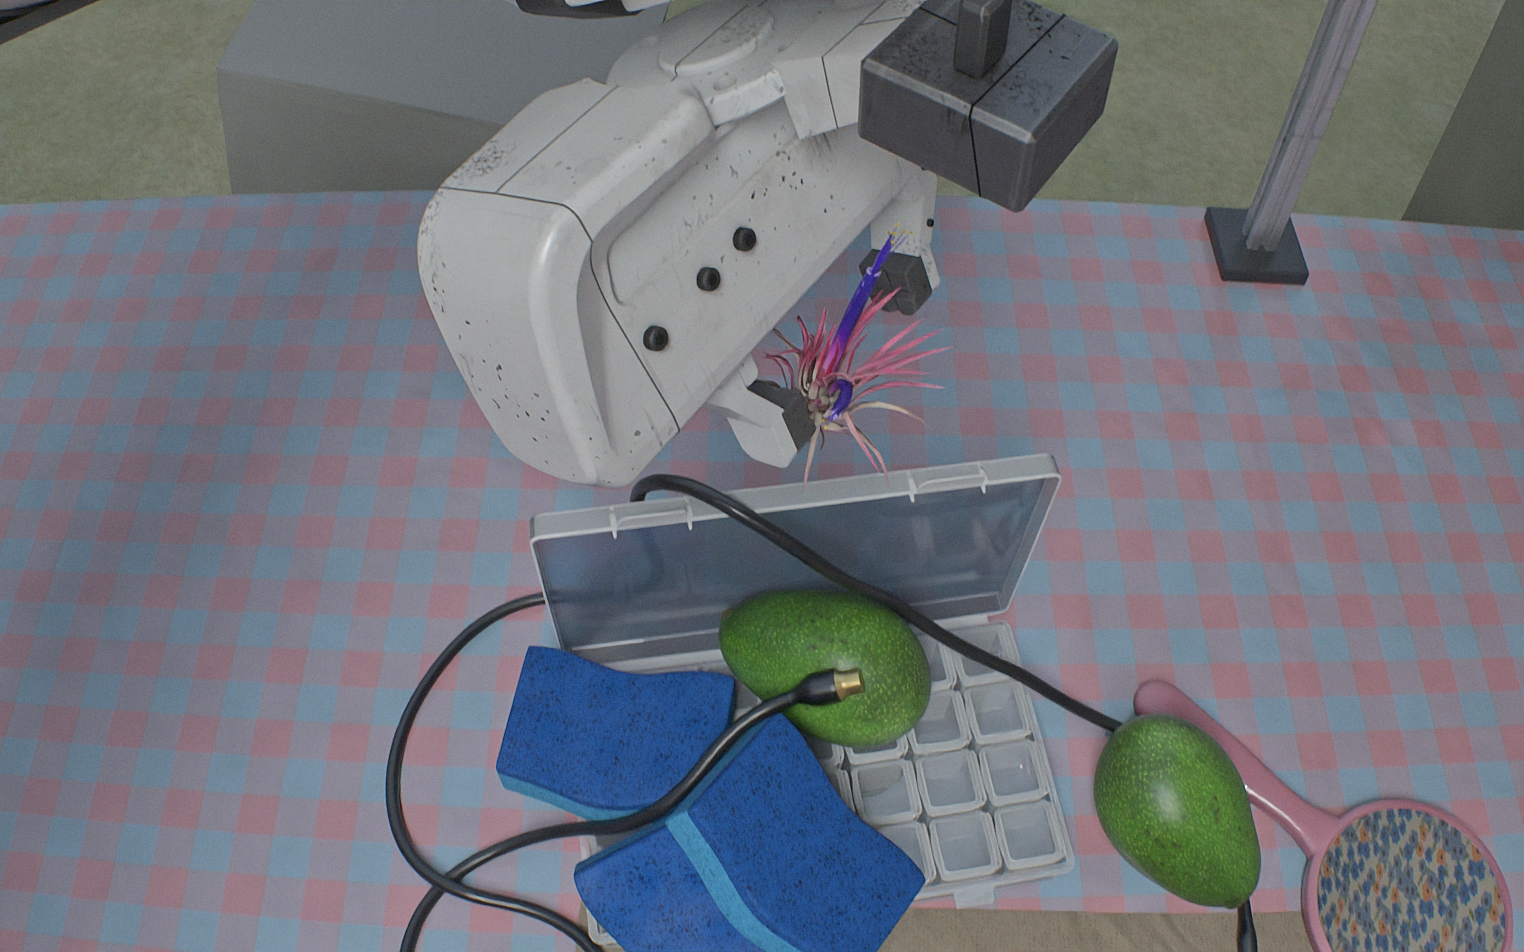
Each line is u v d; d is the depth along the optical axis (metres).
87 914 0.582
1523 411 0.770
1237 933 0.588
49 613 0.676
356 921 0.588
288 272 0.819
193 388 0.765
